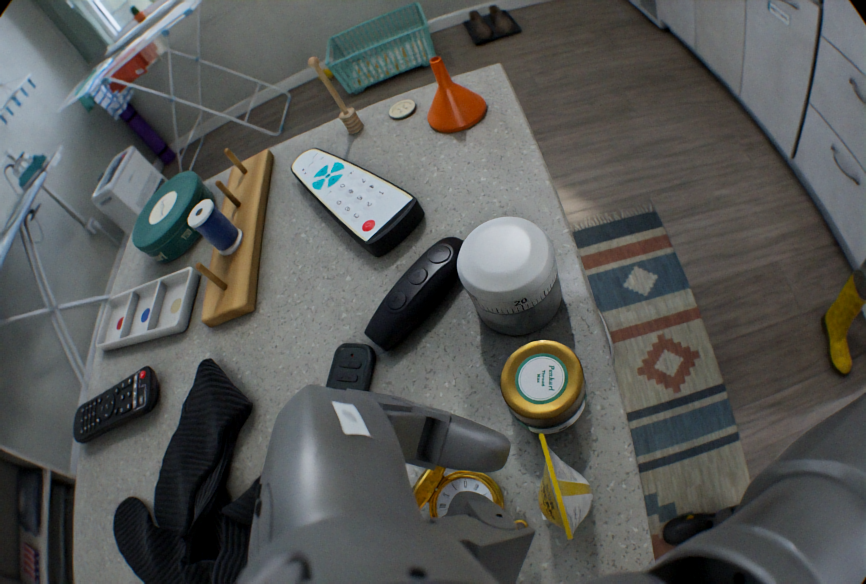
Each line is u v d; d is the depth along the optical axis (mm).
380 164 461
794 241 1113
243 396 359
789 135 1086
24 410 1456
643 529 225
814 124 916
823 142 902
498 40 2154
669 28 1782
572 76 1814
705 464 948
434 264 344
